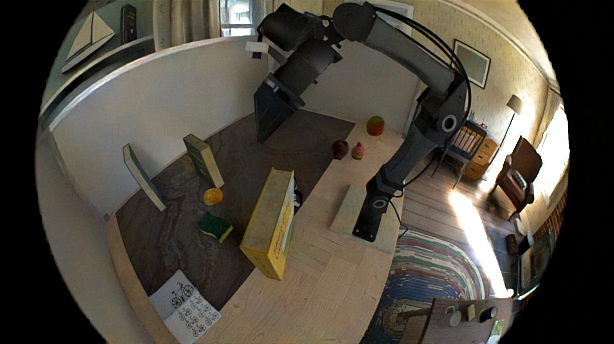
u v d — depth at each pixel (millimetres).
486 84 1160
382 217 487
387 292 801
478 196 1361
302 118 1056
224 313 260
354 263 388
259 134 291
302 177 648
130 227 379
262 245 203
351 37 194
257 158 734
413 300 700
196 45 565
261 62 1044
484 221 1053
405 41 173
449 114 212
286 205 288
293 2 1355
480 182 1555
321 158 741
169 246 375
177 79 588
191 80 661
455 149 1402
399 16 134
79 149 202
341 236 458
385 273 353
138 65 360
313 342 219
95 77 265
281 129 939
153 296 219
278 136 880
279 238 258
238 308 279
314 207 542
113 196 406
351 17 181
